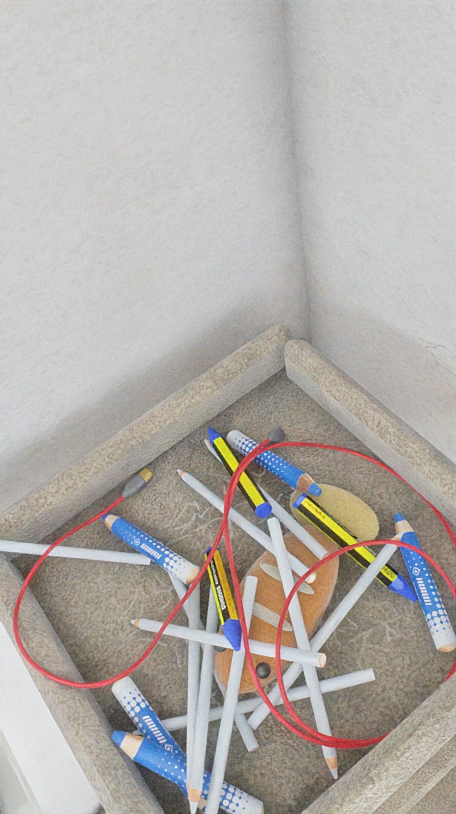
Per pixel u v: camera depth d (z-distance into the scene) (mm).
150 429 548
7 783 645
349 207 522
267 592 456
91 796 1286
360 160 475
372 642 463
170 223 504
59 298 483
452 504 477
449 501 478
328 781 415
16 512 515
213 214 525
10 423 530
